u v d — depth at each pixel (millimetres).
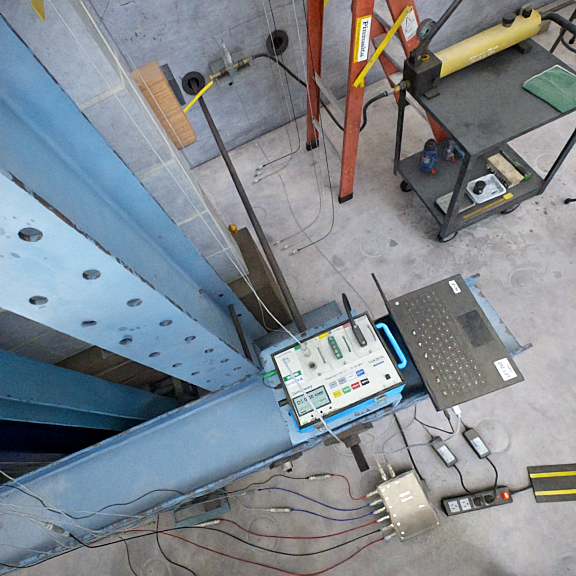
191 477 1082
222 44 1668
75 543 1024
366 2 1180
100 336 613
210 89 1988
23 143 526
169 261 976
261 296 1405
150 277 792
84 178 679
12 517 1153
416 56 1203
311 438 885
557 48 2112
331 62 2113
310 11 1540
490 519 1295
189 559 1460
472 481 1356
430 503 1296
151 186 886
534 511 1275
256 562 1404
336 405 746
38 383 912
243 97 2099
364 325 798
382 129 2154
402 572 1290
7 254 399
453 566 1264
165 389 1640
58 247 418
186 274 1063
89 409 1054
